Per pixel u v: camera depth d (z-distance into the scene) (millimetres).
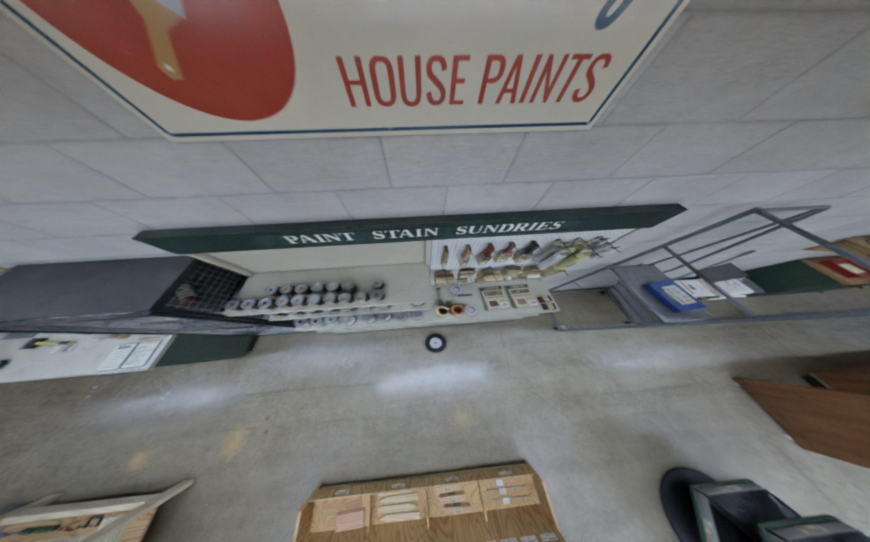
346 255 1065
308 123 430
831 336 2231
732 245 1263
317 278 1167
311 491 1485
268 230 737
